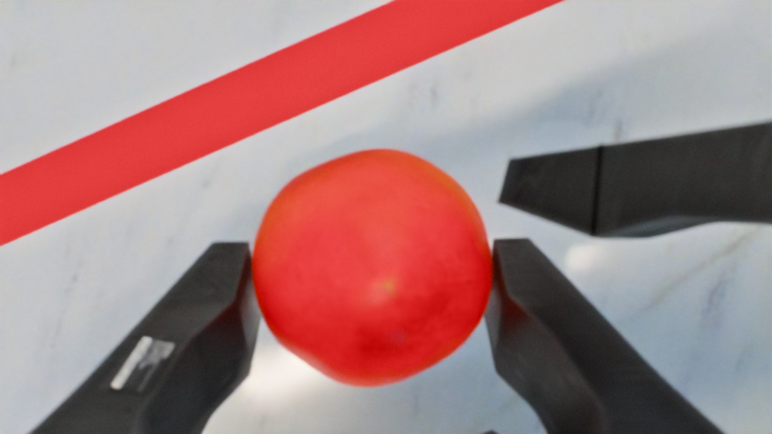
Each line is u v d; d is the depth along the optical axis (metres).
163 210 0.226
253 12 0.225
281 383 0.226
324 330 0.126
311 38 0.224
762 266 0.221
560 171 0.109
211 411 0.139
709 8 0.220
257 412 0.226
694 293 0.221
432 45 0.223
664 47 0.221
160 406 0.116
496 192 0.223
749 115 0.220
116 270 0.227
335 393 0.225
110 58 0.226
